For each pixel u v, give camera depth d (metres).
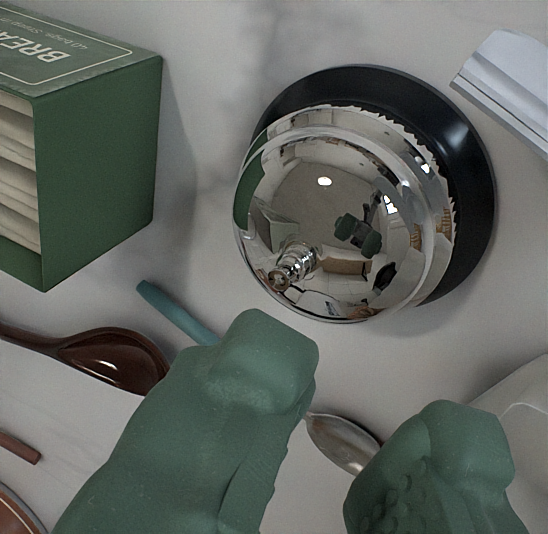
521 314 0.207
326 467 0.289
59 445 0.403
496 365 0.221
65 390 0.367
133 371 0.313
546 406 0.154
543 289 0.199
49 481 0.436
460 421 0.106
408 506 0.105
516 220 0.193
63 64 0.204
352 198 0.167
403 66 0.188
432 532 0.097
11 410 0.413
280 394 0.096
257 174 0.180
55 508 0.454
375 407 0.257
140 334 0.290
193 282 0.273
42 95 0.184
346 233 0.169
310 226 0.172
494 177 0.189
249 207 0.183
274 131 0.188
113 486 0.075
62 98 0.190
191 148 0.240
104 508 0.072
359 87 0.187
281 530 0.330
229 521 0.077
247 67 0.213
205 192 0.247
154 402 0.090
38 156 0.191
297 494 0.308
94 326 0.323
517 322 0.209
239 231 0.191
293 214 0.173
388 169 0.167
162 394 0.092
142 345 0.303
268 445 0.091
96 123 0.209
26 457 0.417
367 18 0.186
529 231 0.193
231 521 0.078
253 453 0.089
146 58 0.220
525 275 0.200
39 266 0.232
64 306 0.328
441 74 0.184
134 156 0.236
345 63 0.196
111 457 0.082
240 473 0.085
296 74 0.206
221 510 0.078
